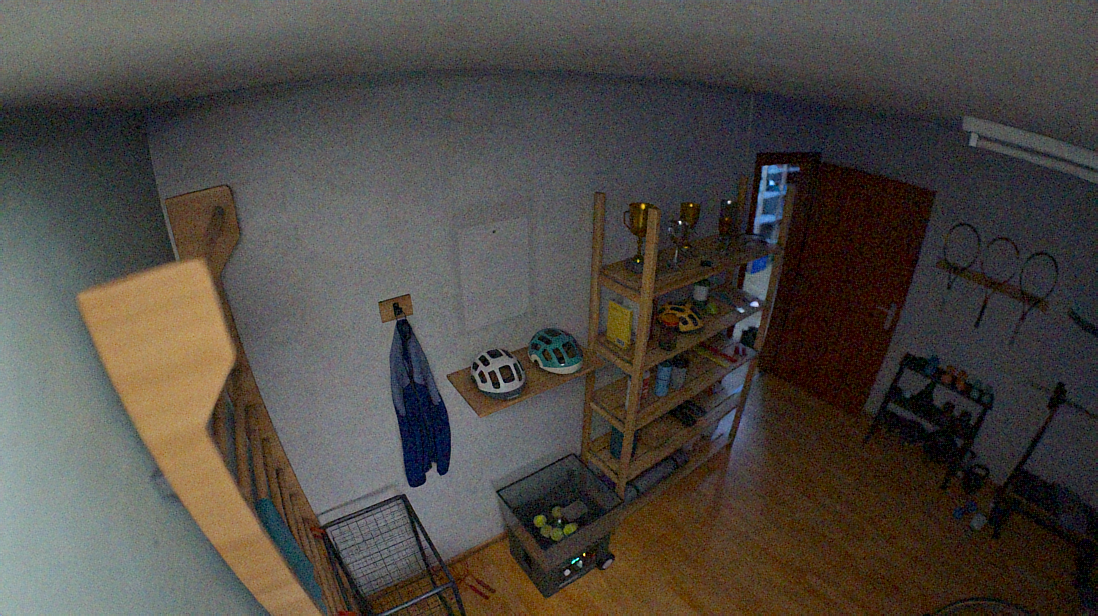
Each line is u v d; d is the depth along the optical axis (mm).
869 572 2025
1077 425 1758
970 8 165
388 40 548
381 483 1804
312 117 1150
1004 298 2166
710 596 2070
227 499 600
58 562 231
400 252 1488
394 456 1793
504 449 2176
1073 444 1783
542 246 1837
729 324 2287
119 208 646
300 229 1256
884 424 3153
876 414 2934
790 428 3254
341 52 611
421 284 1581
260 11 270
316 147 1192
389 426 1723
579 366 1814
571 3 364
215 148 1017
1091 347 1649
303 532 1315
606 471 2378
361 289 1452
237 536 630
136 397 467
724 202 2239
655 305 2068
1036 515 2006
